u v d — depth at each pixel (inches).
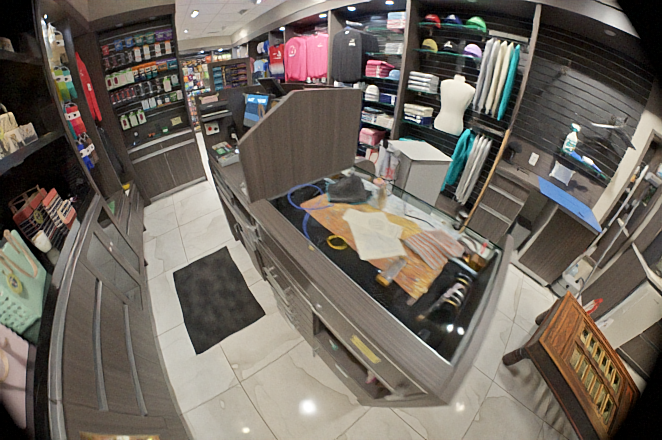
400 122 86.86
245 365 41.12
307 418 32.22
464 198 69.65
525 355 29.61
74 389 9.31
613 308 23.60
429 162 56.48
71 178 31.00
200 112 43.01
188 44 142.51
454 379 11.59
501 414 25.47
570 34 20.82
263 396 35.60
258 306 54.44
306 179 35.39
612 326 22.22
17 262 9.14
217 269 63.79
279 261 31.04
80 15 21.39
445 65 64.90
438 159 56.05
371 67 80.38
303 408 34.03
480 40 47.94
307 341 42.63
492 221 65.34
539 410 21.76
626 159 21.00
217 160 42.96
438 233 23.74
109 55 46.46
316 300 23.00
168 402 26.72
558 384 18.55
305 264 21.56
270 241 30.65
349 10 74.83
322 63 99.54
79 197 33.11
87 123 40.74
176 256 66.99
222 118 48.56
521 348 31.26
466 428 25.70
